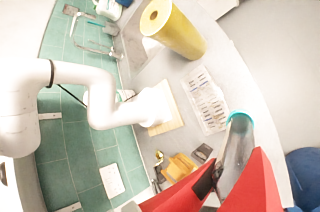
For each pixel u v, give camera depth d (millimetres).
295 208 271
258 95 242
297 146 617
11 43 295
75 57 532
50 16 470
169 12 178
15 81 97
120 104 330
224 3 784
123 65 689
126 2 617
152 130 509
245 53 908
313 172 336
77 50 554
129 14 646
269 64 771
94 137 465
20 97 107
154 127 499
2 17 262
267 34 743
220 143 316
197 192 57
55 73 148
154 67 498
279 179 194
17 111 105
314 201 220
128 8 658
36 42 390
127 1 613
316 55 489
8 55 281
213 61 322
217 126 293
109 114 283
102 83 248
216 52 313
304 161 452
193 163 374
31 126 129
